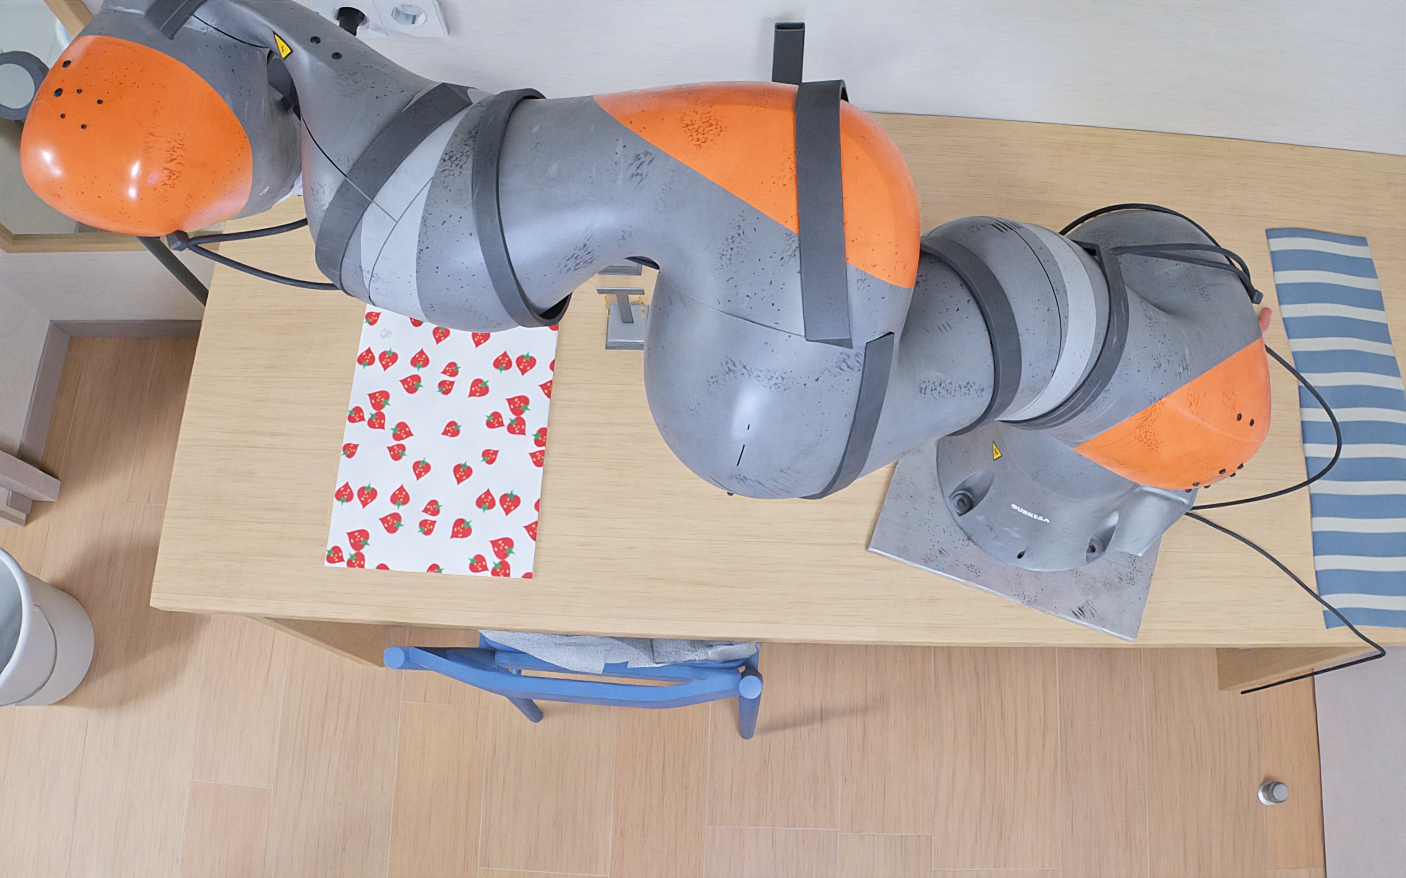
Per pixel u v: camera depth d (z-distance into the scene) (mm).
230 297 1295
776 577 1196
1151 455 788
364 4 1178
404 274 563
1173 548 1208
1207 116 1344
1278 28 1169
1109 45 1227
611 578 1194
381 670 1908
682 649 1429
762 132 526
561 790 1849
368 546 1196
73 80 545
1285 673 1679
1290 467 1239
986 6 1178
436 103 550
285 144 686
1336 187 1362
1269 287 1313
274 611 1177
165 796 1828
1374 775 1672
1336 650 1497
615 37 1255
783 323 536
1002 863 1815
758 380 547
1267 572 1200
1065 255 688
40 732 1857
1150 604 1189
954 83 1318
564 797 1845
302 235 1322
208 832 1811
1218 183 1358
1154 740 1880
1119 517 1112
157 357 2091
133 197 557
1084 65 1266
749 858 1817
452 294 571
